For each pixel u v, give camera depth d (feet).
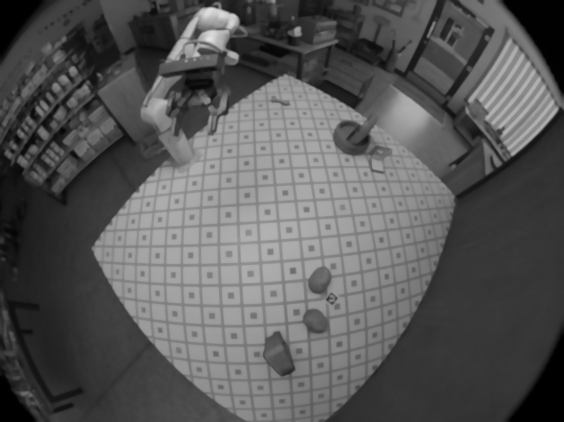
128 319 4.136
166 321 1.944
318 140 2.778
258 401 1.634
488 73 3.266
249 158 2.656
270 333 1.948
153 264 2.168
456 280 1.591
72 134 3.910
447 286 1.703
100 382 3.121
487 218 1.505
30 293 3.690
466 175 3.397
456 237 2.080
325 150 2.719
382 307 2.019
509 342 0.377
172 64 0.849
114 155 5.949
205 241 2.280
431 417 0.545
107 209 5.213
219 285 2.118
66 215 5.114
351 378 1.721
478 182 1.897
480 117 5.260
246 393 1.673
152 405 3.180
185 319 1.969
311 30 4.640
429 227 2.352
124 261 2.159
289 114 2.951
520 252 0.716
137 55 9.368
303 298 2.081
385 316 1.978
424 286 2.076
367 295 2.077
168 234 2.298
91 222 5.050
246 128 2.840
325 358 1.836
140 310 1.962
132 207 2.413
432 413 0.579
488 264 1.163
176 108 1.106
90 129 4.235
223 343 1.894
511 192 1.096
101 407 2.596
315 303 2.061
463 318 1.116
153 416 2.995
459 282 1.518
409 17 4.531
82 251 4.696
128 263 2.154
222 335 1.926
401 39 6.108
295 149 2.713
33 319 3.239
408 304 2.010
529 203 0.720
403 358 1.508
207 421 3.186
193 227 2.334
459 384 0.587
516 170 1.053
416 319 1.840
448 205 2.478
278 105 3.024
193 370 1.750
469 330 0.932
